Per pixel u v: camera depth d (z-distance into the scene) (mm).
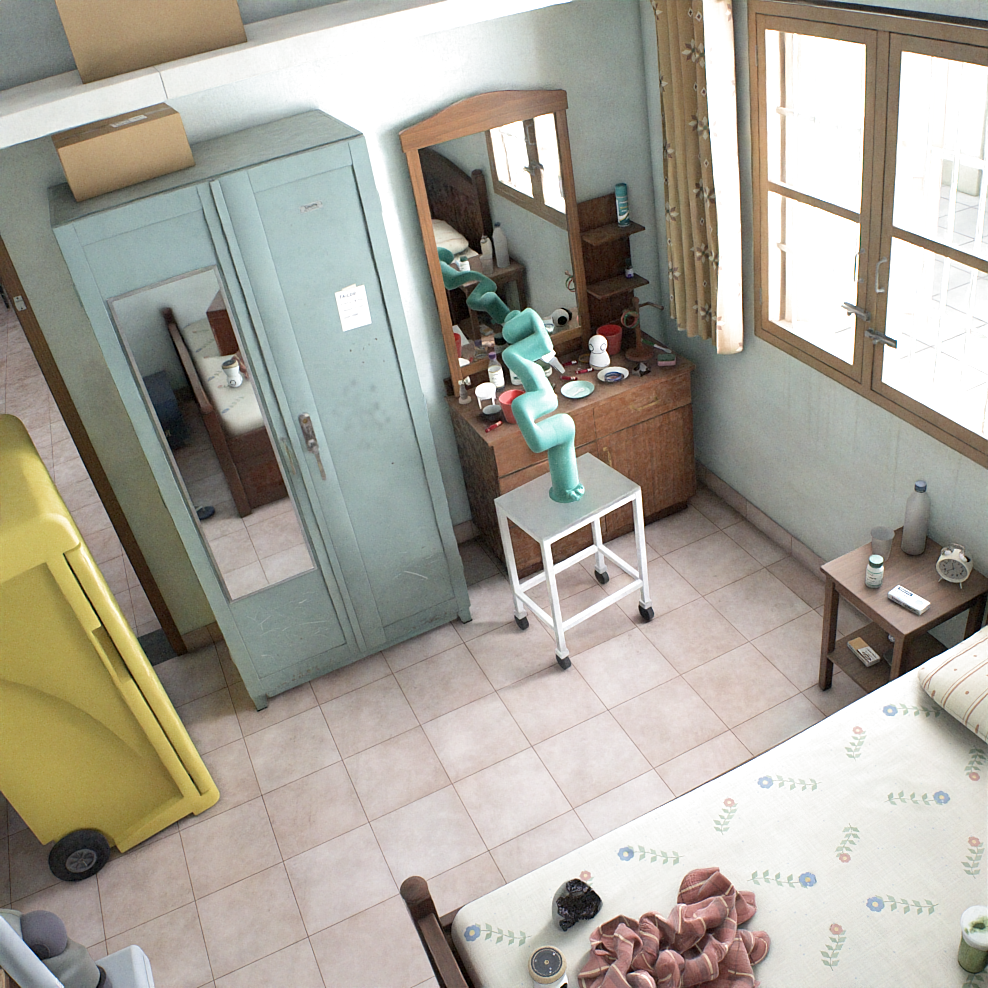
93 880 3074
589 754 3218
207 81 2405
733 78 3021
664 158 3410
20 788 2828
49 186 2886
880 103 2550
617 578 3929
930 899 2081
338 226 2815
